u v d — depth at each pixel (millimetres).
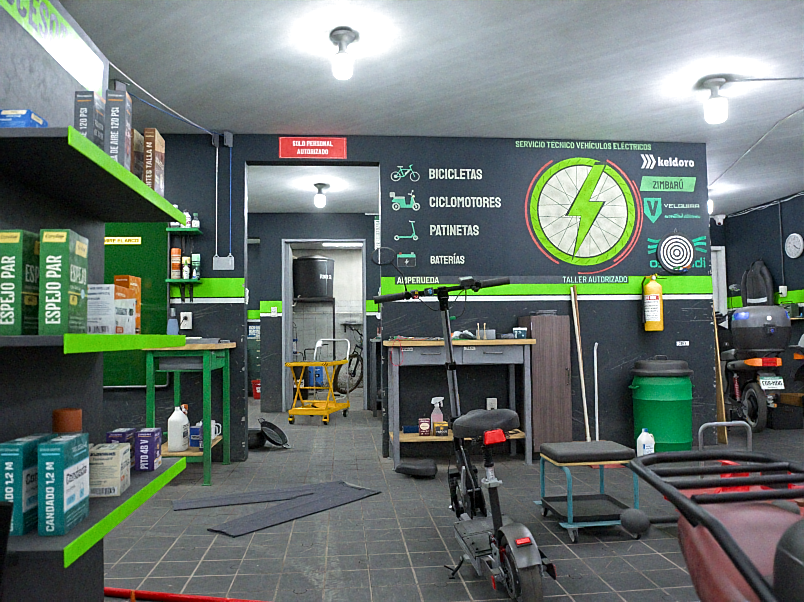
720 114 3667
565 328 4448
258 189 6392
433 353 4179
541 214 4810
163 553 2571
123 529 2898
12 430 1279
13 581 1264
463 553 2547
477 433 2121
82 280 1187
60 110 1514
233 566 2424
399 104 4090
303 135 4675
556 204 4825
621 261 4850
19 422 1308
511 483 3742
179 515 3133
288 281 7715
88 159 1170
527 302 4763
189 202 4571
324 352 10756
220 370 4528
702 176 4952
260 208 7338
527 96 3972
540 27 3065
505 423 2135
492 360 4250
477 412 2168
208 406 3804
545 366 4420
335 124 4462
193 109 4110
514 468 4162
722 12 2907
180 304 4526
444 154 4766
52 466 1078
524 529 1970
